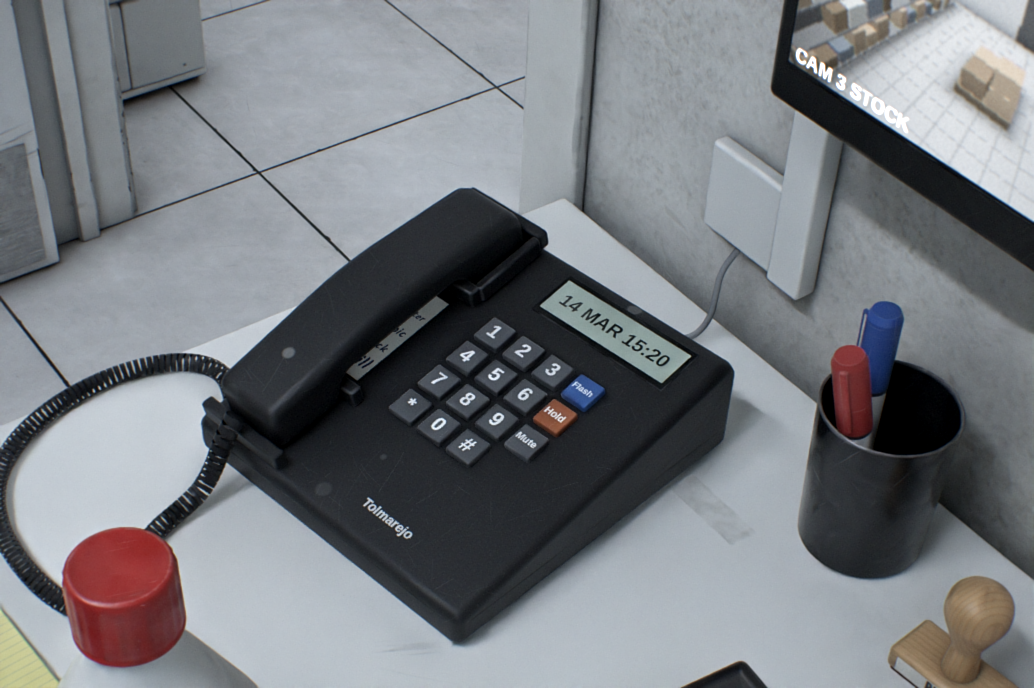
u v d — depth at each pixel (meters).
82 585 0.516
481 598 0.826
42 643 0.830
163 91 2.525
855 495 0.840
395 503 0.865
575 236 1.089
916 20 0.717
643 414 0.885
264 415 0.875
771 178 0.939
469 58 2.627
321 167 2.398
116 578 0.518
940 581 0.883
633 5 0.998
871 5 0.735
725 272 0.992
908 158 0.754
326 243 2.269
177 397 0.963
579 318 0.930
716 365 0.901
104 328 2.124
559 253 1.075
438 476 0.873
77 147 2.157
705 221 1.001
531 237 0.962
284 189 2.356
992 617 0.774
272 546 0.883
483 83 2.576
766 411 0.974
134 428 0.943
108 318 2.138
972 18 0.691
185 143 2.428
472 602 0.824
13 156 2.070
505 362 0.917
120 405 0.956
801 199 0.915
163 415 0.952
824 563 0.883
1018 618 0.867
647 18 0.991
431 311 0.945
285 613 0.850
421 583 0.833
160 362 0.970
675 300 1.045
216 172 2.379
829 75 0.774
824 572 0.885
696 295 1.060
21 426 0.925
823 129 0.878
